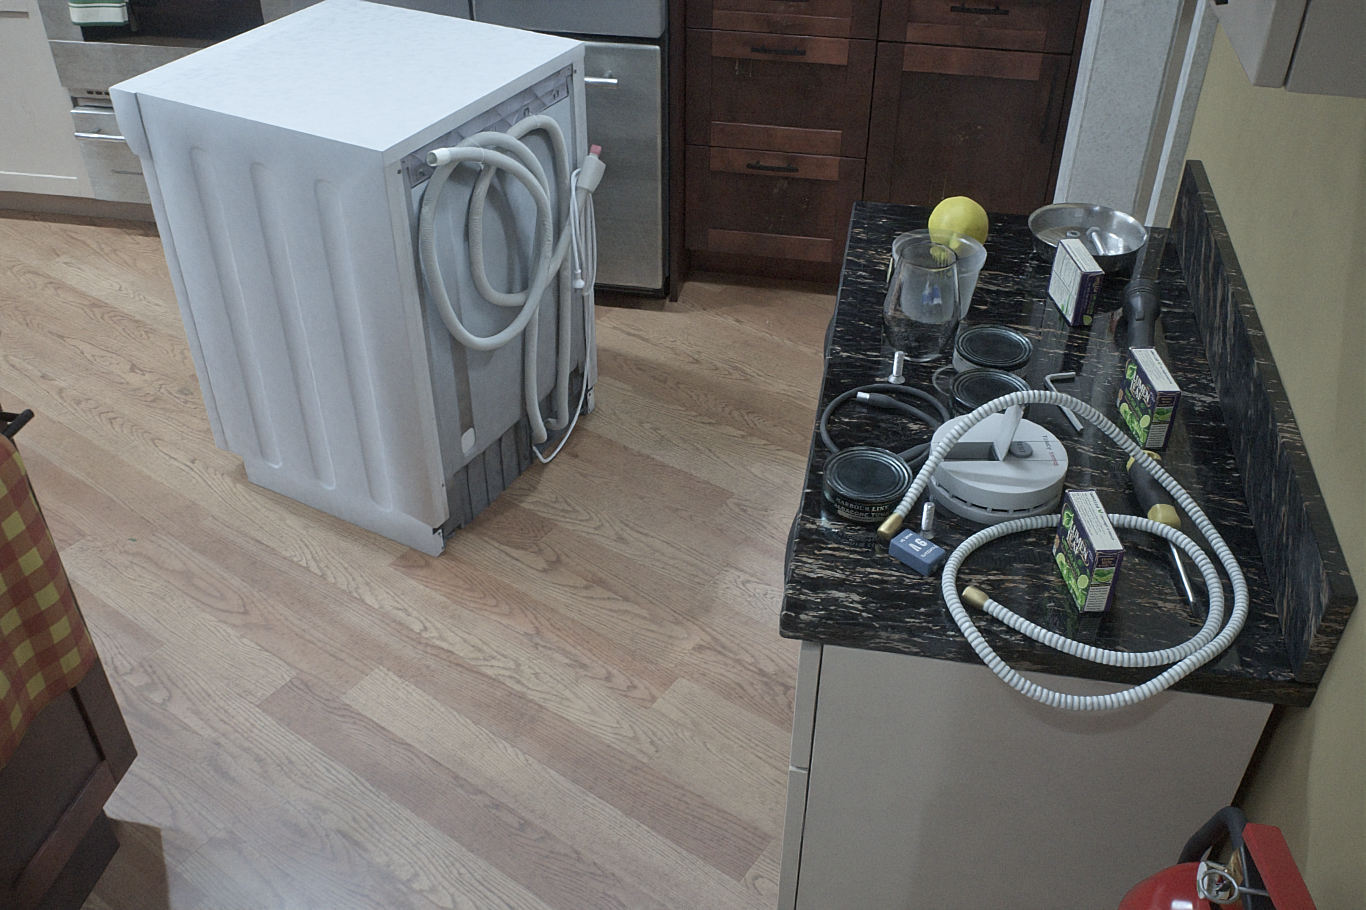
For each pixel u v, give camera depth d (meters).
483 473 2.591
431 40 2.418
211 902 1.879
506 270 2.414
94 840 1.884
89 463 2.766
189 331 2.521
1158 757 1.102
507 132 2.267
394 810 2.019
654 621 2.370
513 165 2.236
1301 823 1.020
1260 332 1.276
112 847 1.935
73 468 2.751
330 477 2.553
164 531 2.579
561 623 2.366
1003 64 2.887
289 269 2.263
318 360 2.359
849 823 1.237
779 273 3.432
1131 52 2.633
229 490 2.689
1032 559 1.144
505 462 2.661
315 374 2.387
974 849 1.225
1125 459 1.267
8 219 3.752
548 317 2.611
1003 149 3.015
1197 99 1.685
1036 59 2.865
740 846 1.965
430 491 2.404
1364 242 1.030
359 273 2.169
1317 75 0.758
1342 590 0.965
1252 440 1.213
